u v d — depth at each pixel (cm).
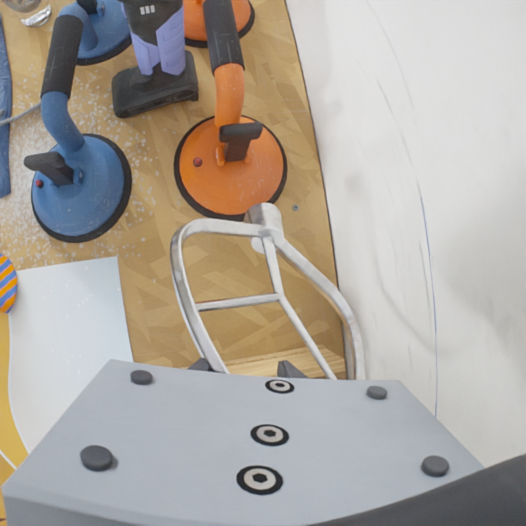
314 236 35.3
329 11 25.9
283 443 6.3
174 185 33.1
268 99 34.9
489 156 13.4
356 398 8.5
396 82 19.6
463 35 12.6
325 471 5.4
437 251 19.0
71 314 30.9
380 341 27.7
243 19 33.2
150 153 32.8
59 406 30.2
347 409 7.9
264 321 34.2
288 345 34.5
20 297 30.0
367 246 28.3
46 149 30.8
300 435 6.7
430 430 6.8
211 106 33.9
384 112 22.0
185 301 15.2
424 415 7.5
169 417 6.8
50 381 30.2
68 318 30.9
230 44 24.7
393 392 8.9
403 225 22.4
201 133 31.3
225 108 27.3
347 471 5.4
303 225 35.1
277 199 34.5
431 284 20.0
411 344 22.8
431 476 5.0
